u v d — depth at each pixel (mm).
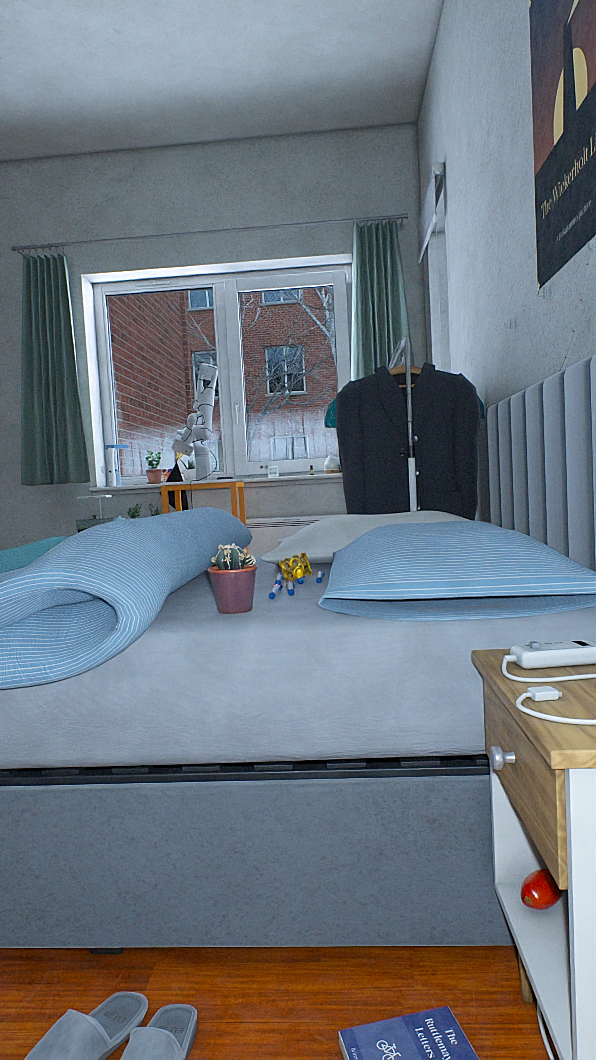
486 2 2385
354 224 4353
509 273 2262
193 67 3597
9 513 4646
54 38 3310
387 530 1523
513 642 1134
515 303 2207
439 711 1136
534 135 1916
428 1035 978
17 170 4479
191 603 1460
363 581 1181
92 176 4447
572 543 1507
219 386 4694
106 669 1180
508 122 2181
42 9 3109
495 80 2317
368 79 3791
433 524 1563
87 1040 957
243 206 4394
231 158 4378
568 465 1508
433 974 1128
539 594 1138
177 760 1187
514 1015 1033
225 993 1111
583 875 687
